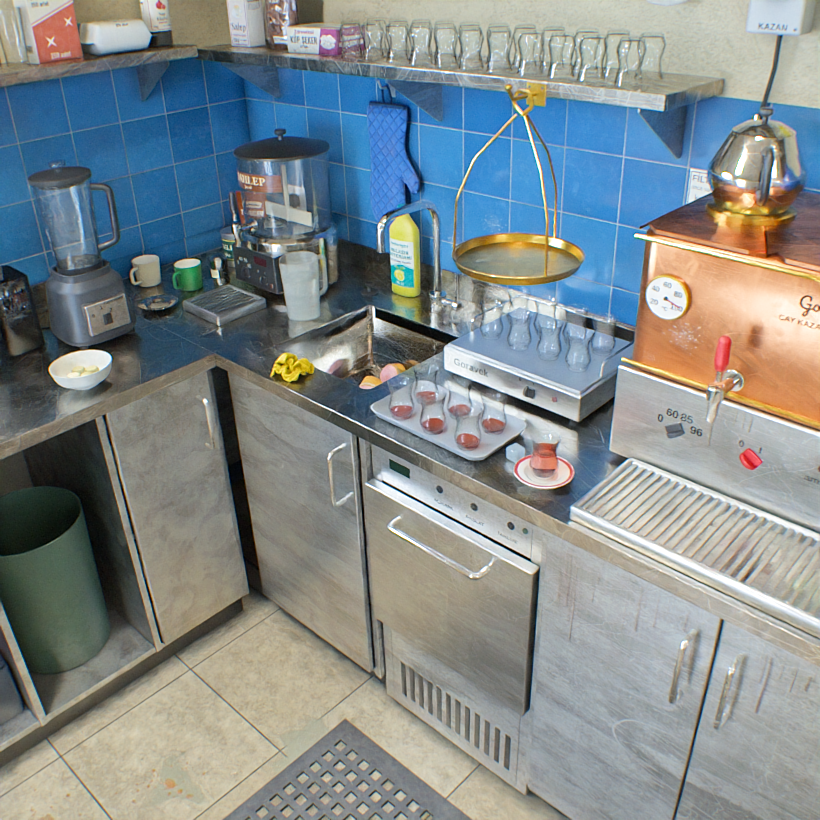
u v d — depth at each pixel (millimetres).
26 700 2015
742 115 1539
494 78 1620
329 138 2365
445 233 2195
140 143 2351
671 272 1314
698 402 1368
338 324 2165
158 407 1941
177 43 2338
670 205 1715
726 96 1553
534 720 1688
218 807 1915
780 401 1268
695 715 1360
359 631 2063
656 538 1305
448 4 1911
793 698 1204
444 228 2190
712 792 1402
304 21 2260
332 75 2256
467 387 1809
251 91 2527
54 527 2216
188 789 1959
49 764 2025
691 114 1607
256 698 2198
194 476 2092
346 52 2001
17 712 2013
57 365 1878
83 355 1918
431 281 2297
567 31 1729
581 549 1398
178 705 2183
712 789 1399
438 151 2100
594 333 1848
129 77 2259
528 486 1482
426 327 2105
